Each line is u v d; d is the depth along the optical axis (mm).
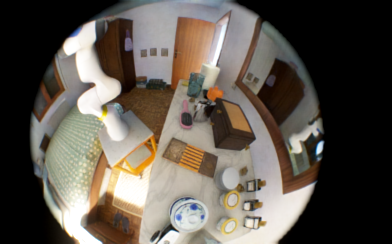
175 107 482
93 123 702
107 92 281
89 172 500
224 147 340
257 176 282
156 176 274
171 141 345
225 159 332
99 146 691
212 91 425
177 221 145
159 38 1164
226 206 183
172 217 156
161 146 340
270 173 208
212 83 590
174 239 108
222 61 779
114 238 255
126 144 520
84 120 712
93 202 460
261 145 307
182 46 1255
